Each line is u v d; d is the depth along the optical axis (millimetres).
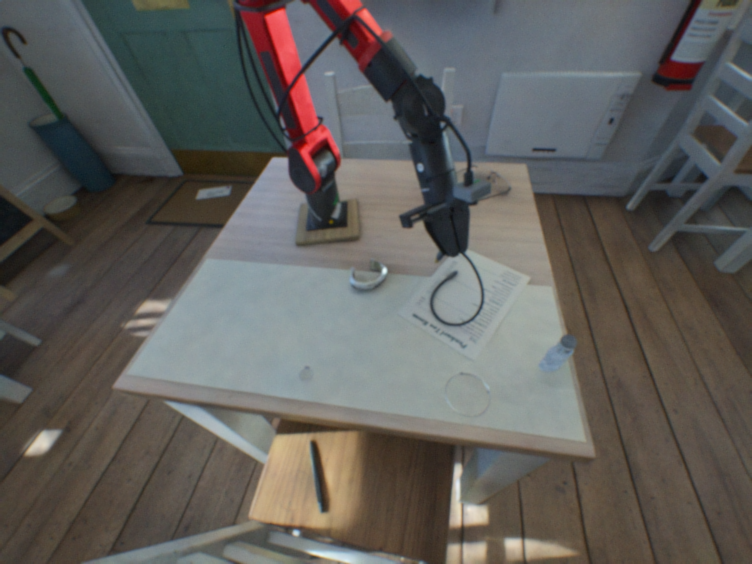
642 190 1719
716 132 1430
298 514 623
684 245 1627
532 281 578
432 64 1570
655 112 1569
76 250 1886
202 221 1979
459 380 468
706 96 1361
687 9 1208
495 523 959
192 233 1923
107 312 1571
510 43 1458
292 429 725
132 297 1624
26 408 1280
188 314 576
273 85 496
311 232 683
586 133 1625
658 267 1546
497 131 1689
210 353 522
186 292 610
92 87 1954
